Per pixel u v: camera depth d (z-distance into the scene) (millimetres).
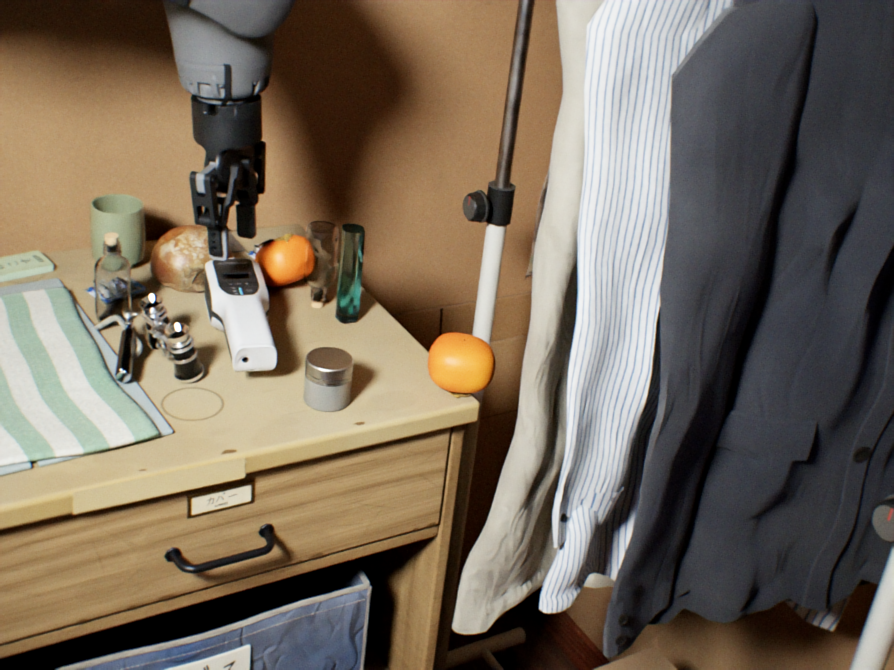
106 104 1431
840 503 1096
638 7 906
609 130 949
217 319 1275
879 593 1062
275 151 1582
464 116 1720
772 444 1024
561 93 1797
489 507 2039
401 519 1283
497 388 1957
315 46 1544
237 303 1249
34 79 1373
